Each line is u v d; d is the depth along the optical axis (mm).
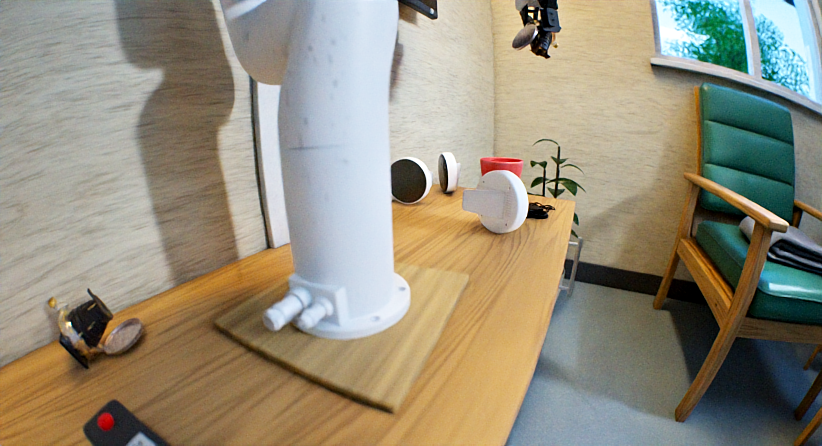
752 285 348
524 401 704
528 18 463
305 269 244
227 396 178
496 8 1156
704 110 712
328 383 195
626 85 965
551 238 468
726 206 681
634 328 914
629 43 893
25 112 120
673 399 559
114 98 220
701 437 395
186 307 284
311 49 181
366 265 245
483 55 1131
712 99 673
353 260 238
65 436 82
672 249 915
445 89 886
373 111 217
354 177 220
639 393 628
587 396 675
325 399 188
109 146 229
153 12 225
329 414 175
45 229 167
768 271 346
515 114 1280
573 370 784
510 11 1128
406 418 174
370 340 240
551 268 368
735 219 705
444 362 225
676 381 617
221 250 387
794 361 373
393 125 693
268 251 443
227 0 210
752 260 352
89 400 126
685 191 928
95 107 202
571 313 1071
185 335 238
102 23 173
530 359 219
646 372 696
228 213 390
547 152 1250
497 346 239
